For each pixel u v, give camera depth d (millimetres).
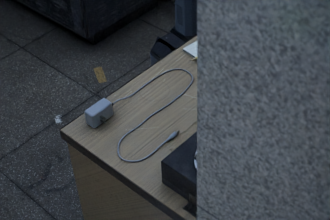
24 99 2688
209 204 647
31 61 2911
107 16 2952
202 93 547
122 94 1443
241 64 487
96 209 1460
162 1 3293
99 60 2891
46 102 2665
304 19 412
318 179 493
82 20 2831
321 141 466
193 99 1418
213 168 602
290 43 434
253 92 495
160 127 1348
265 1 430
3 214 2178
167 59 1545
